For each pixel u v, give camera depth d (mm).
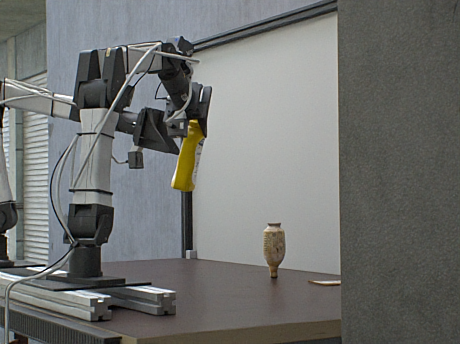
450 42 1202
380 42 1326
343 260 1401
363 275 1358
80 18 4478
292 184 2634
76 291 1716
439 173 1218
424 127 1244
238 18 3139
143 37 3830
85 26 4419
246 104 2851
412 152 1264
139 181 3866
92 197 1833
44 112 2350
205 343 1461
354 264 1377
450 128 1201
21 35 12958
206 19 3342
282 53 2681
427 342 1240
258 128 2791
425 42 1243
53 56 4830
